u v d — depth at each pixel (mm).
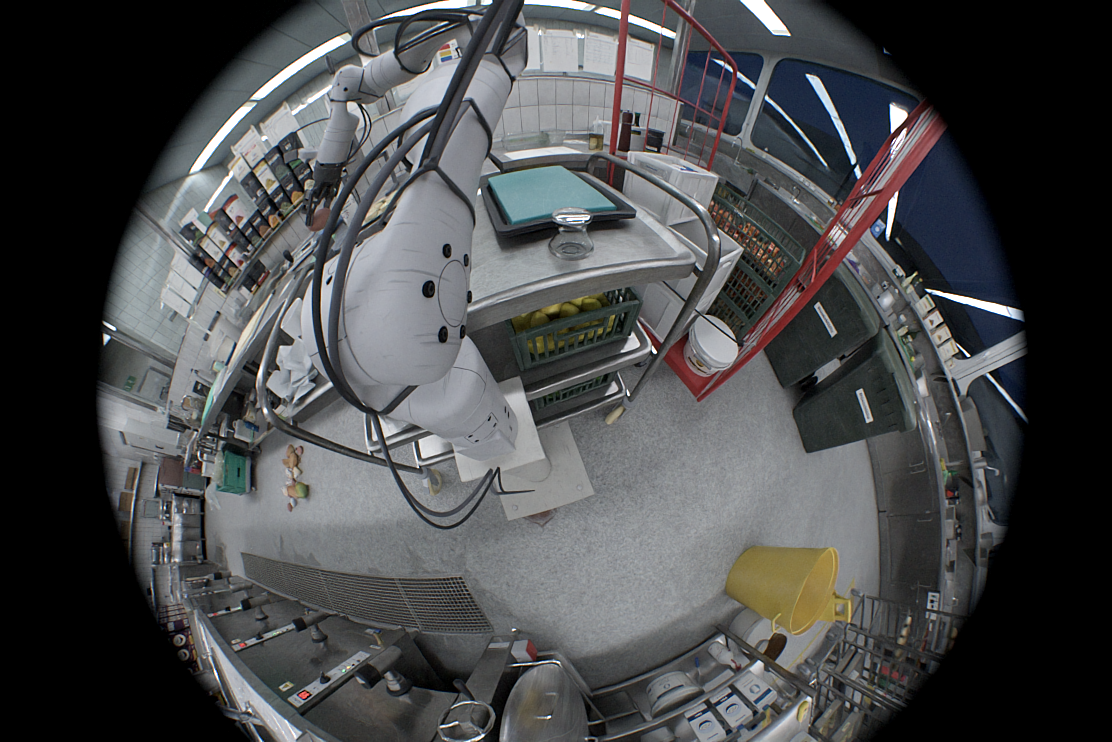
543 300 313
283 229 374
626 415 1119
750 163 1396
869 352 389
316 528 762
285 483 833
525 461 355
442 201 78
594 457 1050
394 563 792
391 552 817
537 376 601
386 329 75
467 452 284
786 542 764
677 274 345
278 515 690
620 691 414
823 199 745
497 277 317
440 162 67
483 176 529
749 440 1050
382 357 81
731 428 1081
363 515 878
